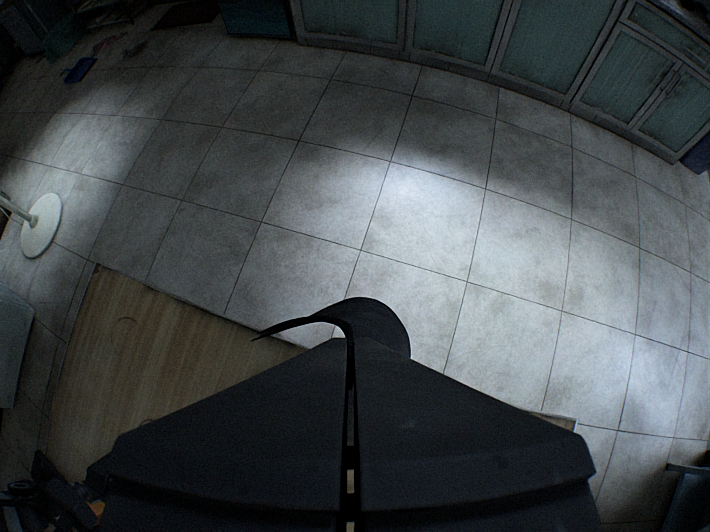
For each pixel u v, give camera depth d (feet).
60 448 1.331
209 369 1.458
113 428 1.376
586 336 3.728
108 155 4.970
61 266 4.392
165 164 4.782
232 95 5.117
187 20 6.036
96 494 0.677
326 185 4.490
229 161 4.702
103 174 4.851
